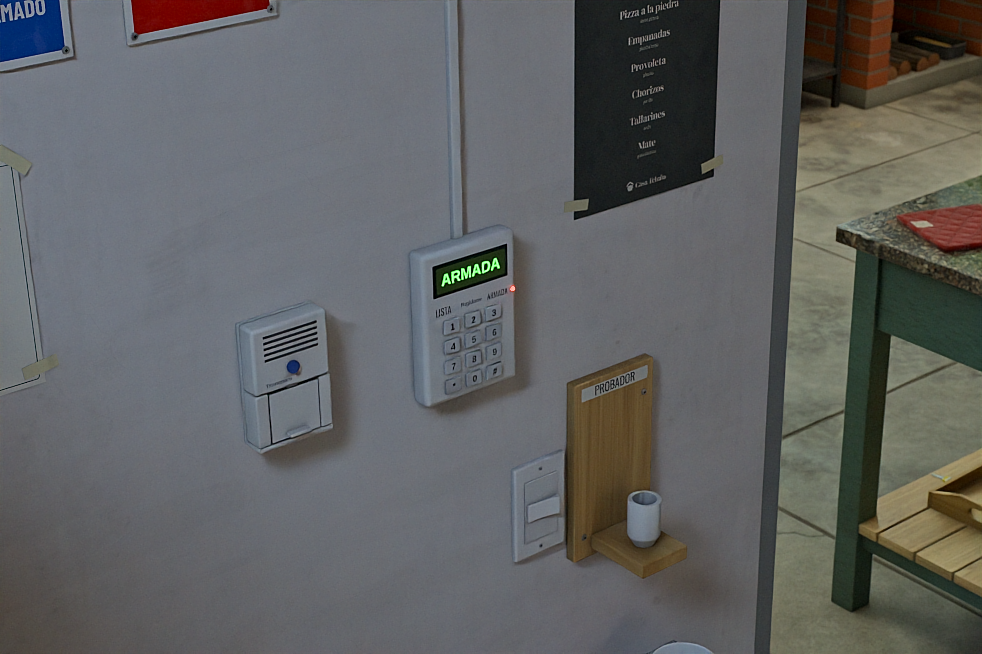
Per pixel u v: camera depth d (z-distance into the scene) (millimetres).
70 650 1729
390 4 1722
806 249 5851
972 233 3582
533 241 1938
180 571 1782
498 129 1856
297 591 1886
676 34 1971
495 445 2000
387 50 1737
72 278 1602
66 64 1533
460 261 1846
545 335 1994
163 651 1800
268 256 1727
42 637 1704
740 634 2402
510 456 2021
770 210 2165
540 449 2048
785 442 4674
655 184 2025
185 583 1790
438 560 2002
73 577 1704
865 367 3726
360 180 1766
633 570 2078
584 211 1969
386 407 1882
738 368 2222
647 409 2118
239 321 1730
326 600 1916
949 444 4651
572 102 1909
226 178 1669
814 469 4544
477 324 1885
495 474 2015
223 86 1636
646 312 2086
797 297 5507
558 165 1925
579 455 2069
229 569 1820
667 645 2166
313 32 1678
